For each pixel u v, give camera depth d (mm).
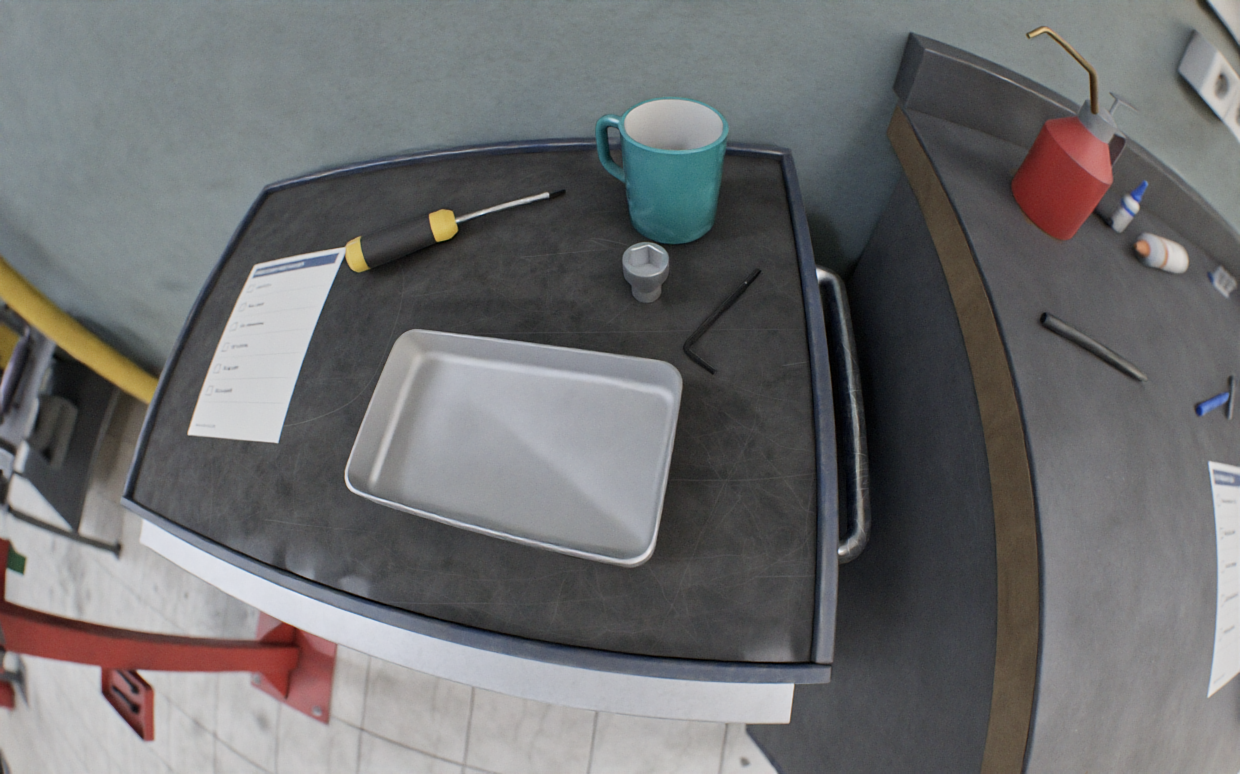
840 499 542
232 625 1029
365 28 336
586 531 268
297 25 316
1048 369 205
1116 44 148
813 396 300
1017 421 204
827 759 400
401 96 423
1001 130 295
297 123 445
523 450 293
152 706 440
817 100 376
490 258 378
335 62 371
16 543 1209
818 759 423
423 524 289
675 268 354
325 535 291
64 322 777
